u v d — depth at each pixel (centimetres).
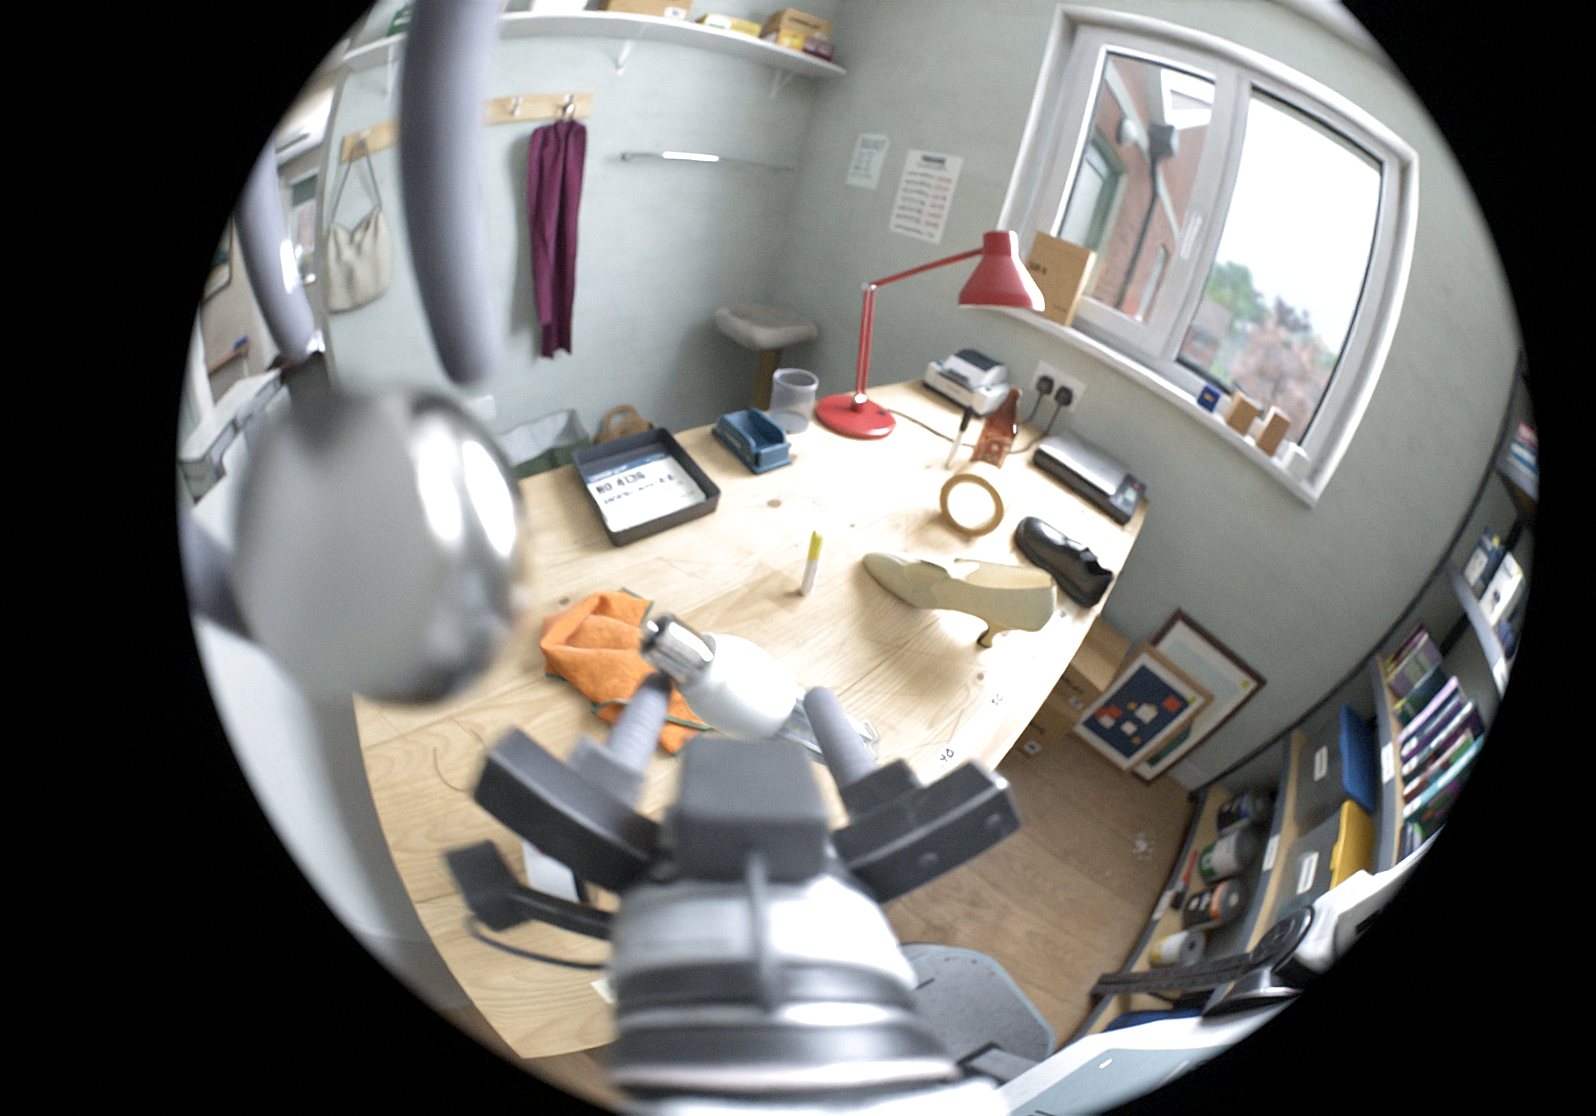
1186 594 94.4
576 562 46.5
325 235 33.5
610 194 105.8
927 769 36.7
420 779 17.9
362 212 41.9
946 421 101.9
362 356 65.0
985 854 81.5
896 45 97.0
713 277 154.9
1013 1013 29.3
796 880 6.2
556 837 5.8
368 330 63.4
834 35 109.1
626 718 12.7
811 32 92.7
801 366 179.5
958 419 104.6
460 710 26.2
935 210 115.6
